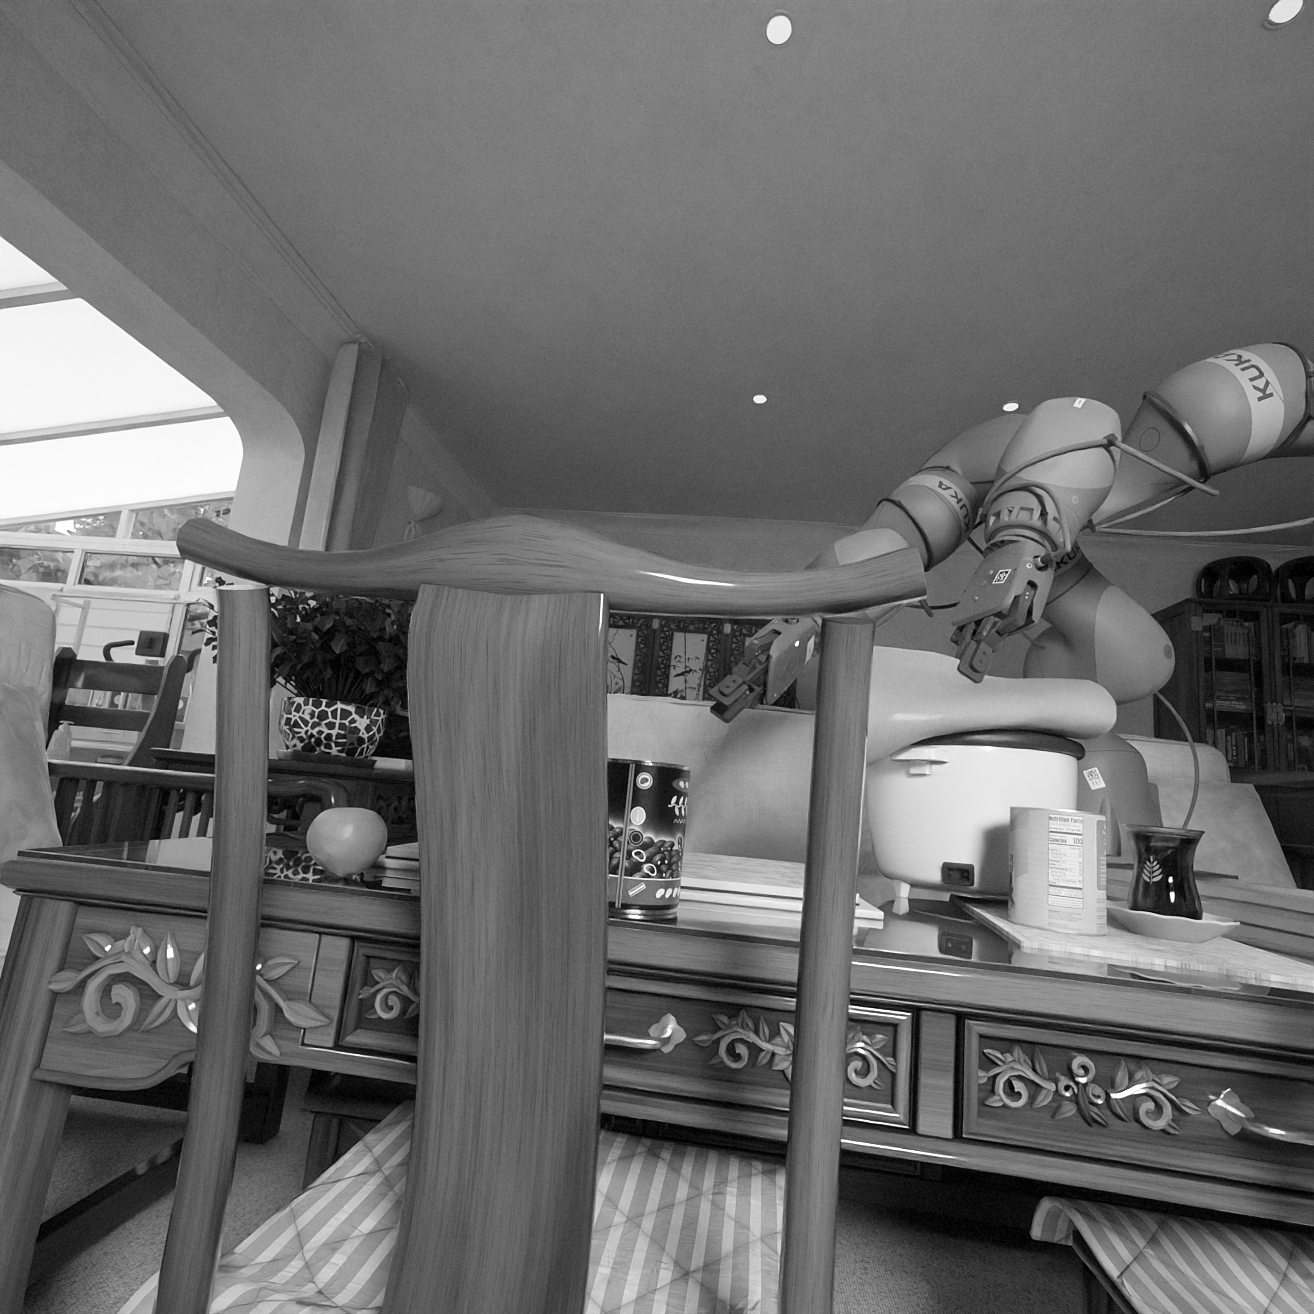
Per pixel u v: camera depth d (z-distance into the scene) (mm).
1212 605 4096
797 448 3776
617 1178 575
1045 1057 440
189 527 353
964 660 760
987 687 739
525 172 2218
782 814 1752
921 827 722
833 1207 320
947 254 2383
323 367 3122
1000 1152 428
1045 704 680
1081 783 1167
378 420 3131
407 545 330
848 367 3042
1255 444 784
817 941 319
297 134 2166
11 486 4924
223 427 4411
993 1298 951
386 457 3302
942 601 4665
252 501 3033
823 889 317
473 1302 348
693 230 2383
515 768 326
